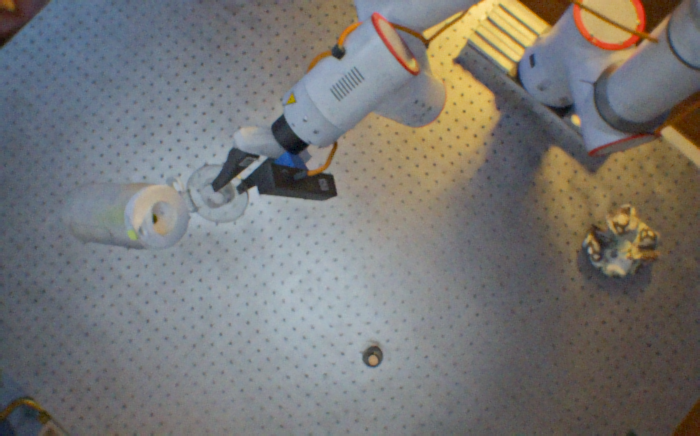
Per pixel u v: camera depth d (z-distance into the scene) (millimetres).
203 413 917
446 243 959
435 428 915
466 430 915
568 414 919
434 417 918
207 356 931
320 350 933
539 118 992
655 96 599
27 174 974
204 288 947
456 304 944
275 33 1013
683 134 1871
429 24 591
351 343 946
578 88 783
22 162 977
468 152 983
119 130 986
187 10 1020
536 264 955
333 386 924
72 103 993
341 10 1020
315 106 522
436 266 954
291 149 572
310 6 1021
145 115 990
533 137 987
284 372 927
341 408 919
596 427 916
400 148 983
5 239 957
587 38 741
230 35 1013
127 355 930
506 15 977
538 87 925
